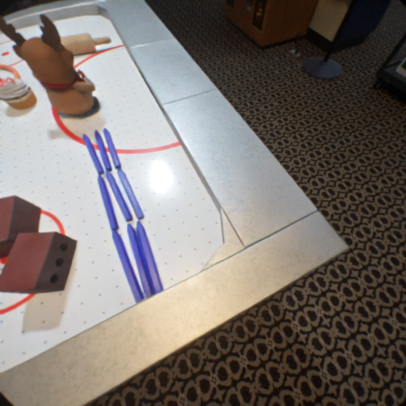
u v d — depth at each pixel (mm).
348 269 1021
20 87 425
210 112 408
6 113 445
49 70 350
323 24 1946
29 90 441
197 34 2196
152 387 798
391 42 2146
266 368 829
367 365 837
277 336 882
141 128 426
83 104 414
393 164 1350
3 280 233
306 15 1933
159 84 452
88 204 339
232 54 2005
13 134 414
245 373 821
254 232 287
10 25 314
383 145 1432
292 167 1331
